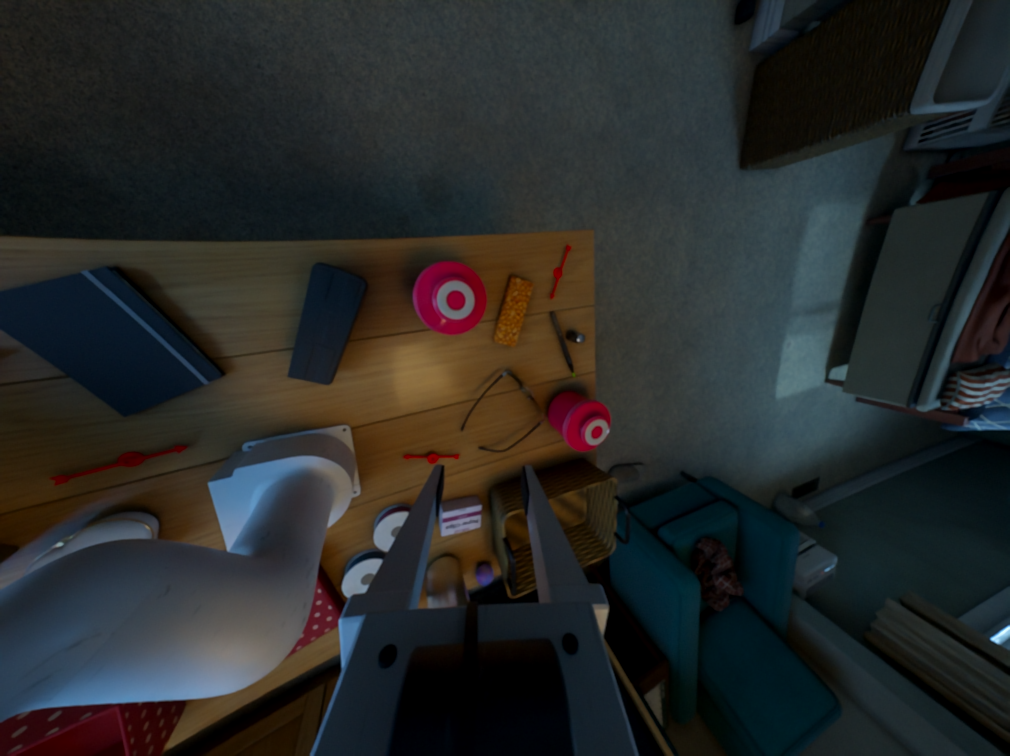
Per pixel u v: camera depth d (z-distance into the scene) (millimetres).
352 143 1028
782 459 2533
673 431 1978
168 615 242
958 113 2049
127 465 422
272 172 976
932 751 1503
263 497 397
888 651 1802
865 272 2298
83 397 400
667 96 1407
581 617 133
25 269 365
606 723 106
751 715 1420
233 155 940
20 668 203
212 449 455
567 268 596
